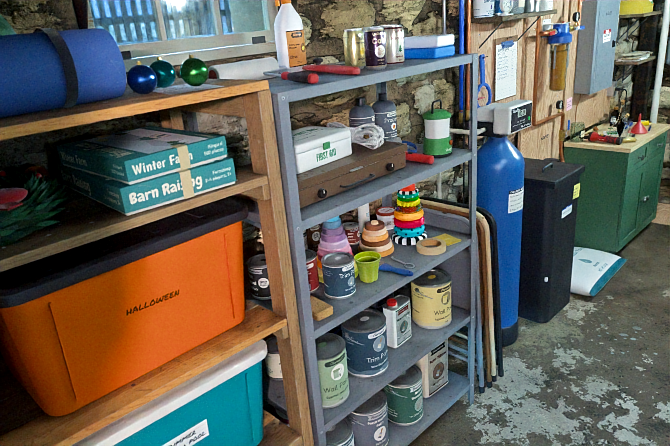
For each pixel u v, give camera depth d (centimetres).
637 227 378.4
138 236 123.7
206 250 130.5
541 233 283.4
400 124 247.7
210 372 140.4
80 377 115.5
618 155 338.9
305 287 154.5
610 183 347.6
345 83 149.8
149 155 112.7
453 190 293.6
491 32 273.7
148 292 122.0
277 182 134.2
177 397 131.5
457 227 223.1
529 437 224.3
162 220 132.8
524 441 222.6
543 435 224.7
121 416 117.1
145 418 125.9
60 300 107.8
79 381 115.6
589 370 260.9
